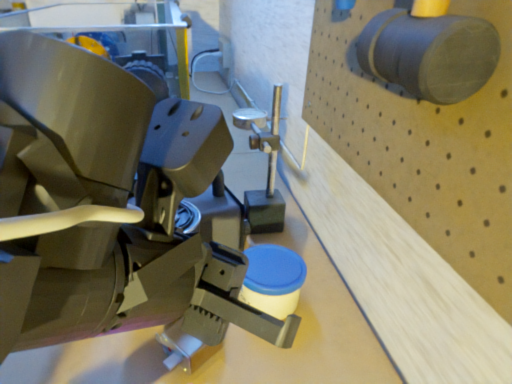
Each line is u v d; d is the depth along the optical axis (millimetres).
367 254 449
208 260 213
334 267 551
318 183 591
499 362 268
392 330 406
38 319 127
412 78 219
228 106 1191
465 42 202
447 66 207
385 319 419
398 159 329
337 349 404
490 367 277
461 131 254
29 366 388
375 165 368
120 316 165
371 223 434
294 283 412
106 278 150
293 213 640
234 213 503
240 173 774
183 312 212
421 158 298
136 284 165
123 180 142
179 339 380
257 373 379
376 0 345
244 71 1127
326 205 565
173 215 196
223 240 519
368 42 262
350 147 418
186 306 209
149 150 193
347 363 389
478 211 245
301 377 375
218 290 220
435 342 336
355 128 403
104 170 131
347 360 392
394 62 236
